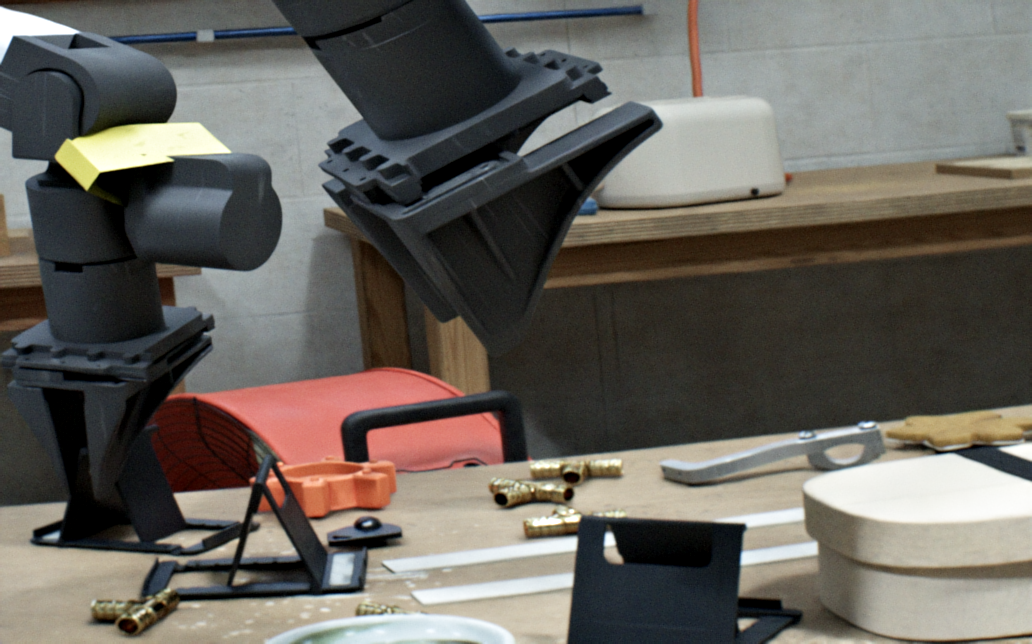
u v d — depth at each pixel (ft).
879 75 11.203
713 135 9.301
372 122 2.516
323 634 2.764
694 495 3.701
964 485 2.837
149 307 3.568
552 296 10.894
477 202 2.399
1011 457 2.977
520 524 3.572
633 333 10.953
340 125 10.758
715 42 11.069
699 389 10.997
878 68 11.204
